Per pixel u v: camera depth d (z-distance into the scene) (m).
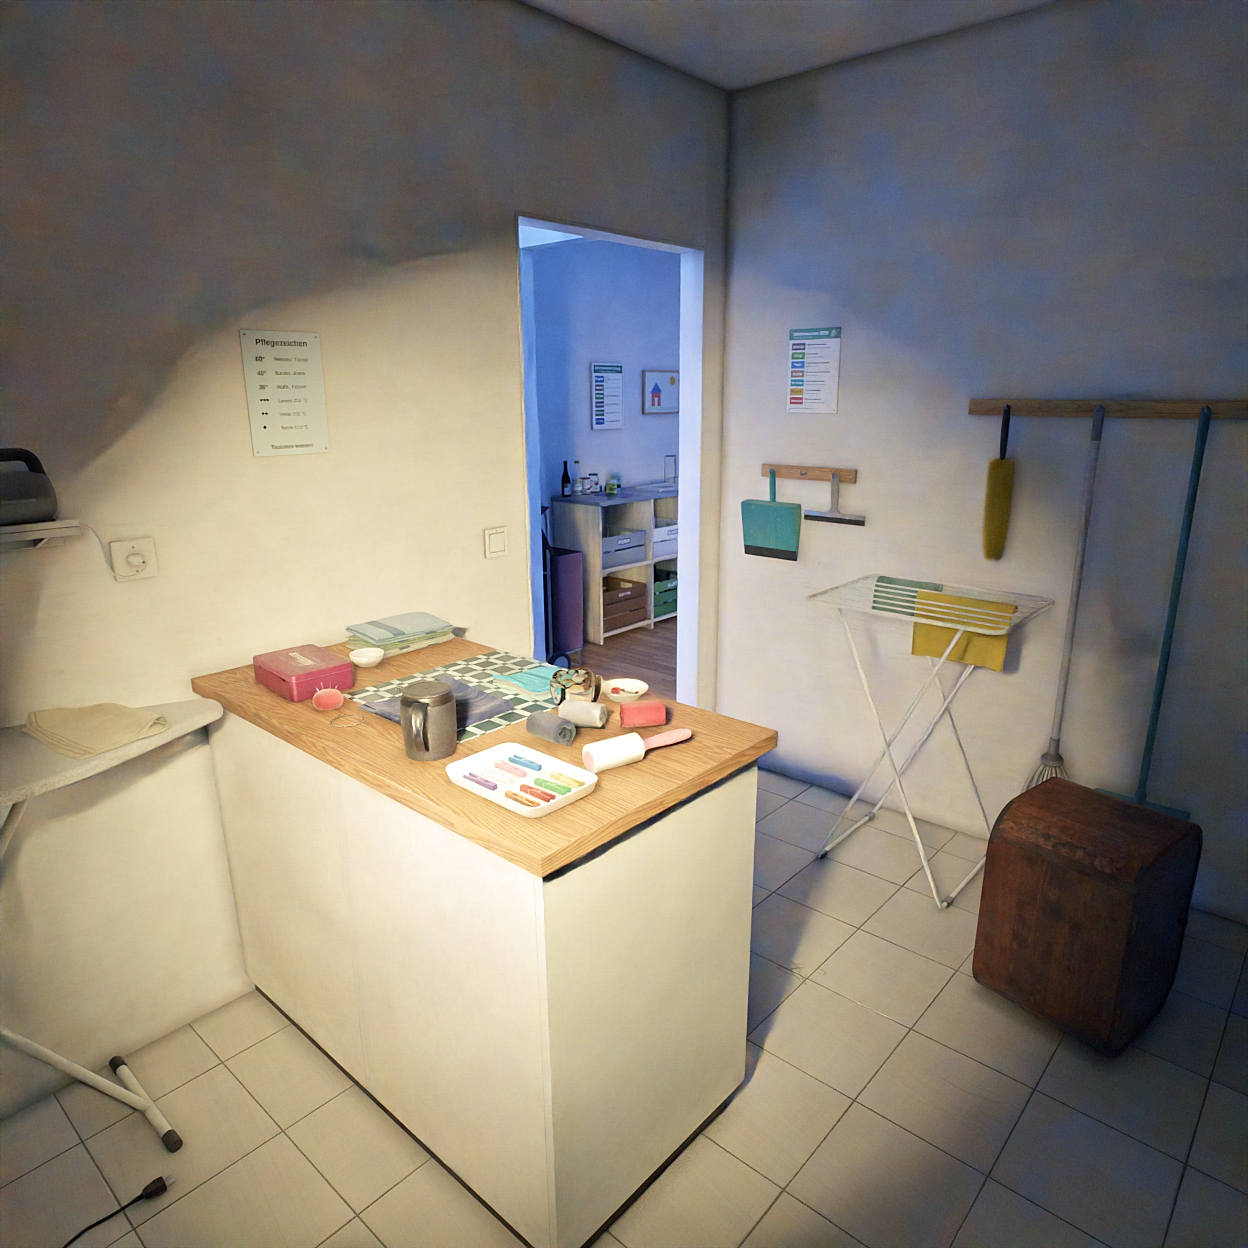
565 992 1.369
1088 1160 1.770
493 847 1.311
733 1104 1.917
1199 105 2.233
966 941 2.485
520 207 2.499
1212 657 2.469
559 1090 1.403
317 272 2.079
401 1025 1.699
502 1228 1.630
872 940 2.494
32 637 1.760
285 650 2.022
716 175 3.131
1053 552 2.700
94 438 1.782
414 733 1.497
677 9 2.429
